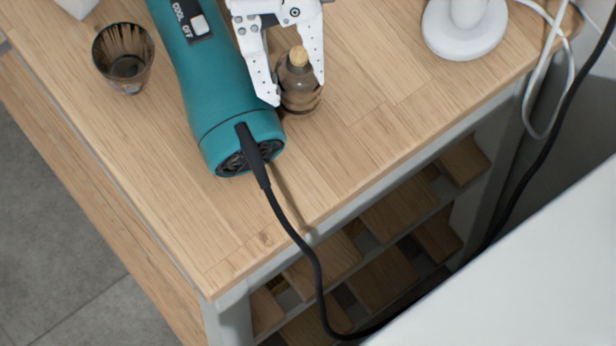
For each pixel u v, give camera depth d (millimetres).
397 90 1476
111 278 2249
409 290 2148
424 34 1477
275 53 1485
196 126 1412
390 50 1486
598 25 1489
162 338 2227
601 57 1526
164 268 1774
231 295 1526
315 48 1373
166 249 1456
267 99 1392
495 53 1486
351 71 1480
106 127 1464
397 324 1366
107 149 1458
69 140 1813
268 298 1766
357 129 1465
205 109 1403
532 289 1375
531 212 1979
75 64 1480
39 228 2268
